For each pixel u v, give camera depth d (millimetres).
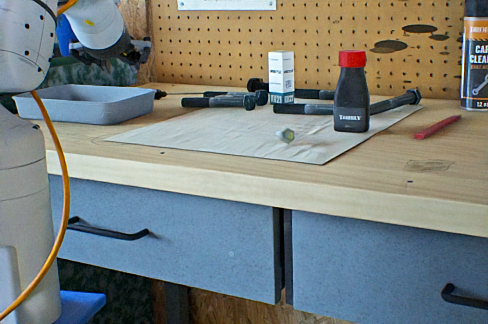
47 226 750
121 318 1754
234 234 970
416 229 840
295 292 943
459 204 775
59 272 1558
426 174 877
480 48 1209
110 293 1709
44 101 1251
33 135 724
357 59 1062
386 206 817
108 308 1708
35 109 1270
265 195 893
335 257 902
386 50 1396
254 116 1243
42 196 739
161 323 1885
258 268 963
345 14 1421
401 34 1375
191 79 1635
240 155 995
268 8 1497
